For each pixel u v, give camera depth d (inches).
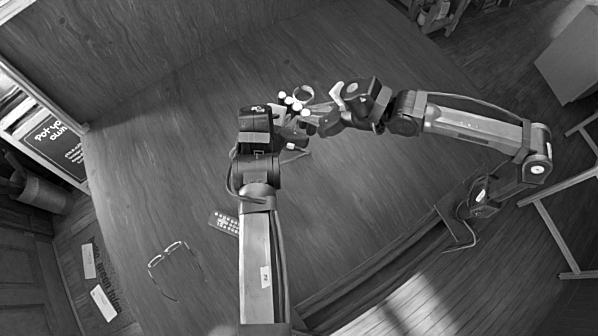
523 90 80.83
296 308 26.40
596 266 49.83
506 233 61.85
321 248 30.29
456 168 33.76
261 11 39.40
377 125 21.22
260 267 13.12
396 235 30.72
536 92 80.95
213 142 34.96
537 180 15.71
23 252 46.49
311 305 26.77
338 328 25.55
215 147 34.71
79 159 54.19
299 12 43.79
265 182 15.82
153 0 27.49
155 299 27.60
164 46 34.66
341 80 38.57
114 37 28.15
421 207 31.90
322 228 31.12
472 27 92.33
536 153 14.41
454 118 17.41
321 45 41.15
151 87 38.51
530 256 58.95
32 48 21.13
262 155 16.92
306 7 43.50
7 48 18.88
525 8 104.25
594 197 64.78
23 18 18.05
